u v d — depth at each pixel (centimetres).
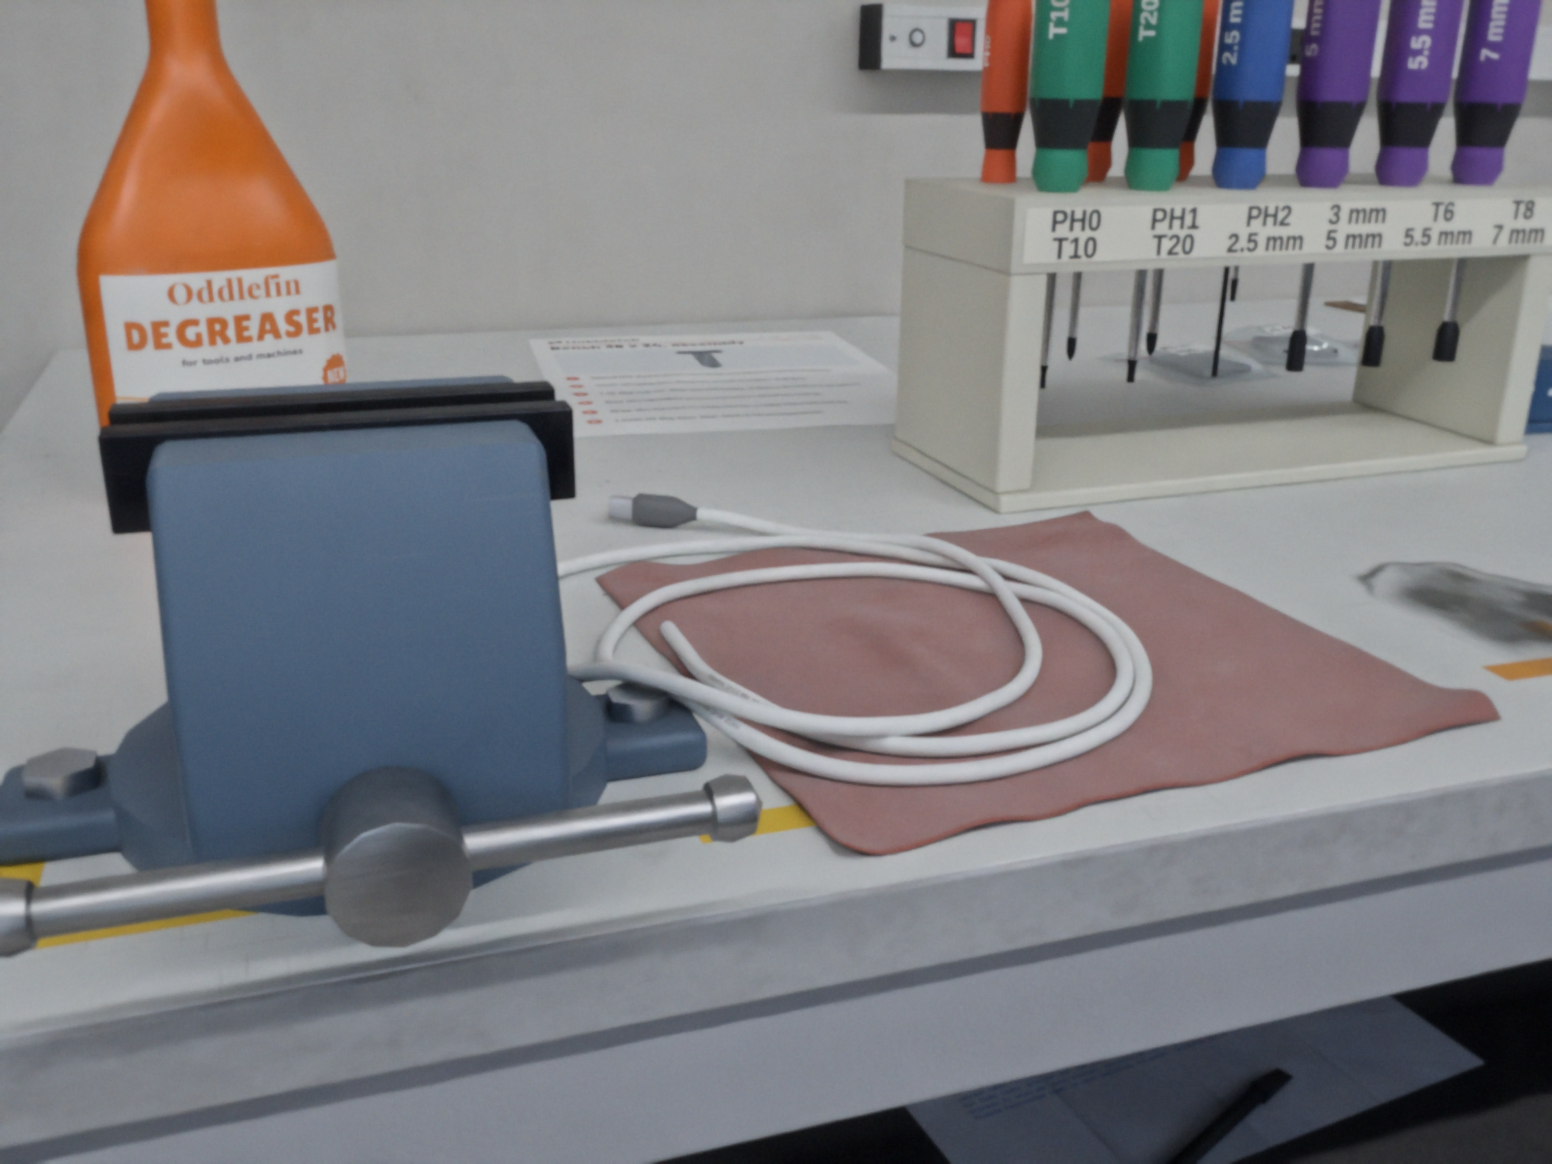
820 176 105.9
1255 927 39.2
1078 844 35.7
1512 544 59.2
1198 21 59.4
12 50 87.0
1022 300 59.3
